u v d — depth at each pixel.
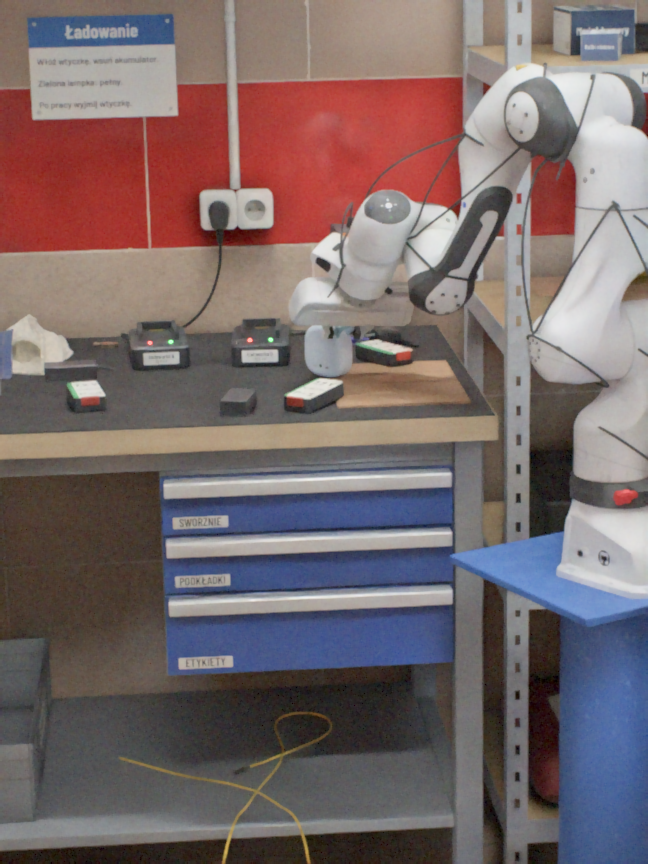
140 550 3.904
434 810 3.390
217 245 3.770
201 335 3.774
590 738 2.989
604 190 2.802
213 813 3.396
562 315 2.836
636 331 2.856
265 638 3.245
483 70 3.495
